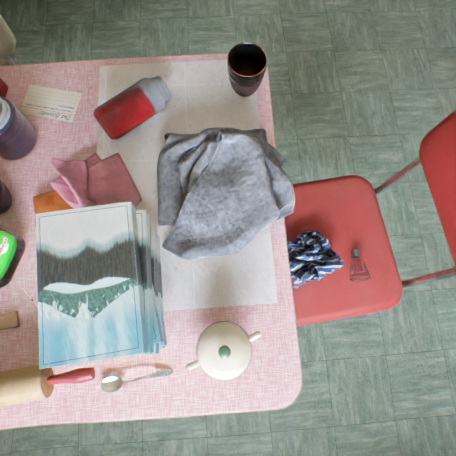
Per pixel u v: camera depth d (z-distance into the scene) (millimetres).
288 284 726
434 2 1873
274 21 1815
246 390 674
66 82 836
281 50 1769
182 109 823
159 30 1785
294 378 681
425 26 1832
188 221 733
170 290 716
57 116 811
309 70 1743
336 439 1329
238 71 822
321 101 1700
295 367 686
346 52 1776
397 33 1815
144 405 663
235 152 751
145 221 570
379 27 1822
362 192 1087
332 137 1652
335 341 1421
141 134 804
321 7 1846
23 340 687
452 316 1455
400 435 1337
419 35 1816
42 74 841
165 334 651
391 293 1011
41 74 841
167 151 766
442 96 1724
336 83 1727
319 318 995
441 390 1381
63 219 528
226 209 717
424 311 1458
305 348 1411
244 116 822
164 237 744
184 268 728
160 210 745
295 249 1000
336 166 1615
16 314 691
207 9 1825
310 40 1789
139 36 1773
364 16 1838
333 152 1633
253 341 697
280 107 1687
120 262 514
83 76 841
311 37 1794
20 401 620
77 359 477
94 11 1809
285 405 669
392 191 1590
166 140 776
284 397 672
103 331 489
